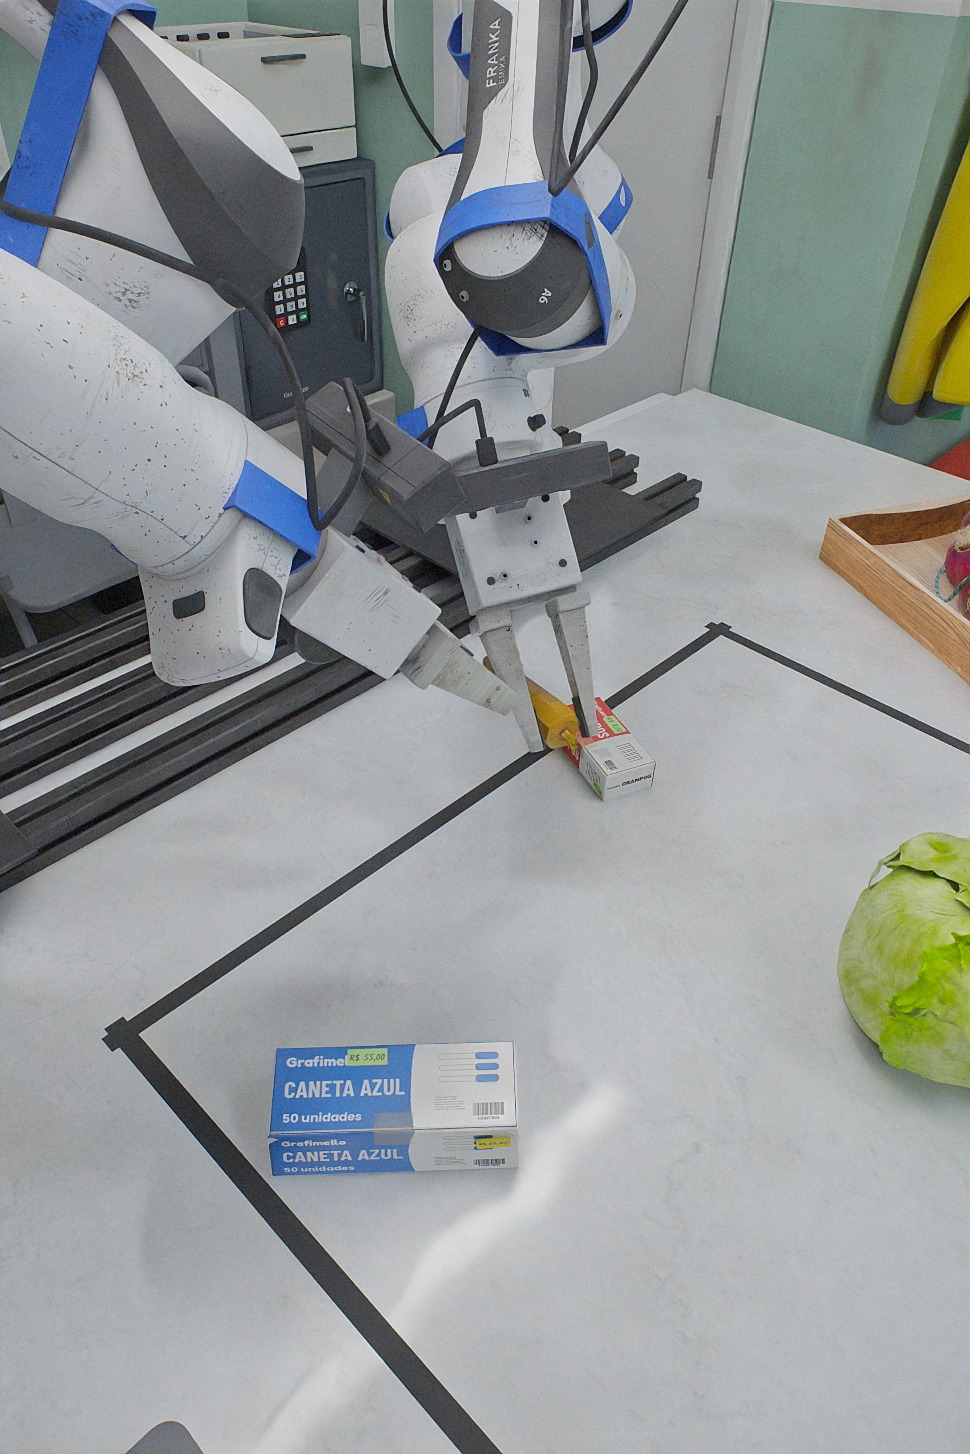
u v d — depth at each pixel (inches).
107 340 15.99
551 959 30.24
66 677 39.42
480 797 35.62
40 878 32.21
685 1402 21.34
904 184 58.35
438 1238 23.85
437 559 44.82
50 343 15.16
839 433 67.96
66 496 16.54
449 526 30.02
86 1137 25.56
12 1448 20.40
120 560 68.31
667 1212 24.45
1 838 31.03
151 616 19.30
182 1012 28.49
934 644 43.00
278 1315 22.46
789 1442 20.82
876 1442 20.85
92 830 33.17
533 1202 24.56
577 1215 24.35
